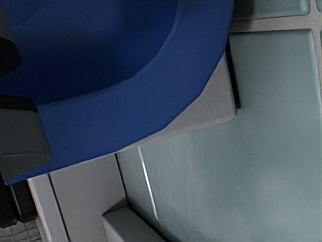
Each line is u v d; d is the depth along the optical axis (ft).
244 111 0.417
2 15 0.182
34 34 0.304
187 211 0.636
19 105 0.173
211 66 0.306
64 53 0.306
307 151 0.352
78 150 0.270
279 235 0.430
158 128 0.294
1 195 0.168
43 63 0.300
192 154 0.557
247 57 0.386
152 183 0.743
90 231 0.897
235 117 0.435
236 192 0.483
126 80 0.281
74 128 0.267
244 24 0.381
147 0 0.308
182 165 0.598
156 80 0.288
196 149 0.542
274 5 0.330
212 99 0.395
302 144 0.355
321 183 0.349
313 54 0.315
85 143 0.271
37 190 0.834
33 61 0.299
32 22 0.304
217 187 0.522
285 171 0.388
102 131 0.275
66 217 0.870
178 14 0.291
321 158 0.340
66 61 0.304
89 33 0.313
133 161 0.804
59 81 0.286
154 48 0.292
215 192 0.531
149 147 0.699
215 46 0.306
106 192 0.903
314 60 0.316
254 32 0.369
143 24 0.306
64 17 0.311
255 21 0.366
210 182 0.535
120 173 0.917
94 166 0.883
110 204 0.910
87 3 0.316
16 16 0.300
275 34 0.344
